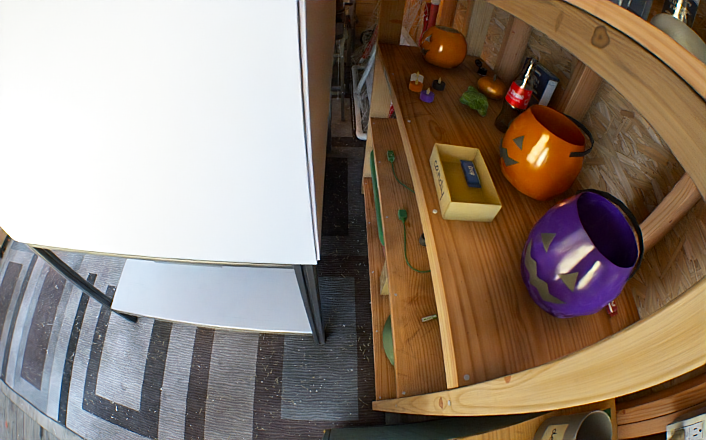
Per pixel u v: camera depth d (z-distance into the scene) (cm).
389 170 105.9
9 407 57.3
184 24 18.1
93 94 21.5
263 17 18.8
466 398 27.4
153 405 92.3
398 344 68.3
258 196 37.0
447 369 35.1
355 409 101.6
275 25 19.5
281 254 49.5
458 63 81.8
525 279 37.0
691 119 5.2
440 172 47.5
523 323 35.0
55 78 18.1
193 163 31.6
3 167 25.9
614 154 48.7
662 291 33.1
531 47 75.4
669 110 6.5
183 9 16.9
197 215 40.1
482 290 38.3
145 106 24.3
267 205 38.5
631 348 8.7
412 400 48.6
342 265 142.5
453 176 51.8
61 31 14.0
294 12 18.7
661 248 34.7
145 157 30.1
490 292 38.1
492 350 32.9
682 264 28.2
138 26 17.0
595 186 56.8
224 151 30.5
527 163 43.9
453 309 36.6
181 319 98.1
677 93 5.7
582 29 11.1
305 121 28.5
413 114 64.7
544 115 48.0
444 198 45.1
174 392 98.0
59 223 41.2
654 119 7.7
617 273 23.9
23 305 103.7
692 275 25.1
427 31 79.0
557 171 40.7
